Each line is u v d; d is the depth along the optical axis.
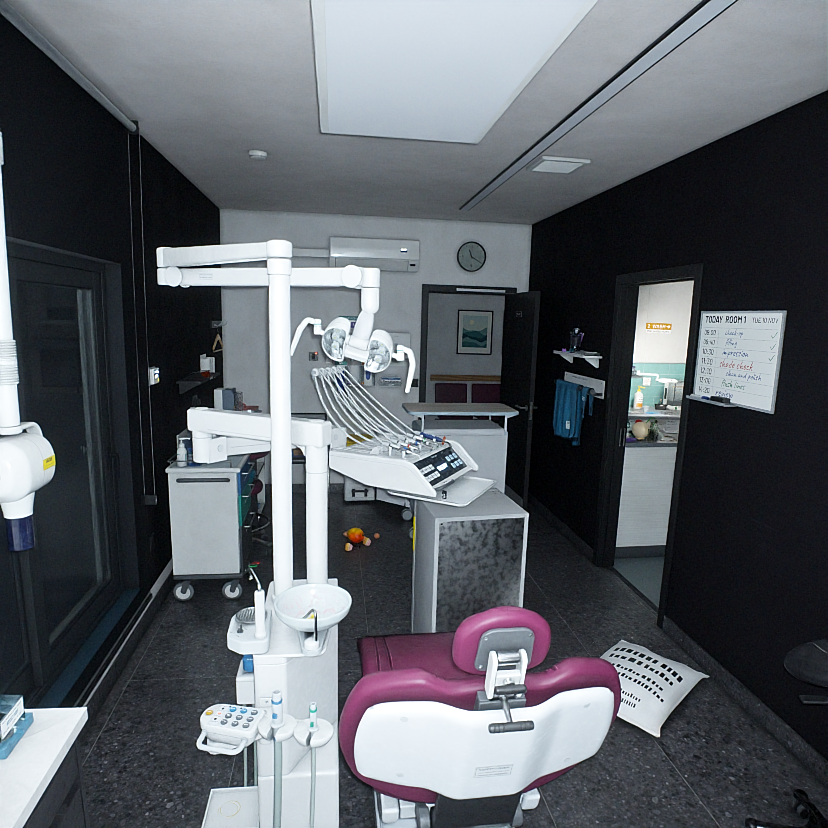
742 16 1.733
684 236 3.218
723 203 2.882
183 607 3.514
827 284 2.256
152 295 3.377
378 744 1.236
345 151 3.382
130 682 2.768
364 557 4.353
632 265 3.796
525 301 5.265
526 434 5.254
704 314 3.032
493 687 1.154
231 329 5.520
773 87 2.243
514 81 1.588
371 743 1.236
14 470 1.411
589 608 3.654
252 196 4.733
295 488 5.865
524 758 1.241
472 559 2.825
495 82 1.599
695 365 3.124
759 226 2.632
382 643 2.100
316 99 2.568
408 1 1.193
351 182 4.166
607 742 2.462
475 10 1.221
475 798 1.346
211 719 1.486
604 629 3.402
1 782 0.987
